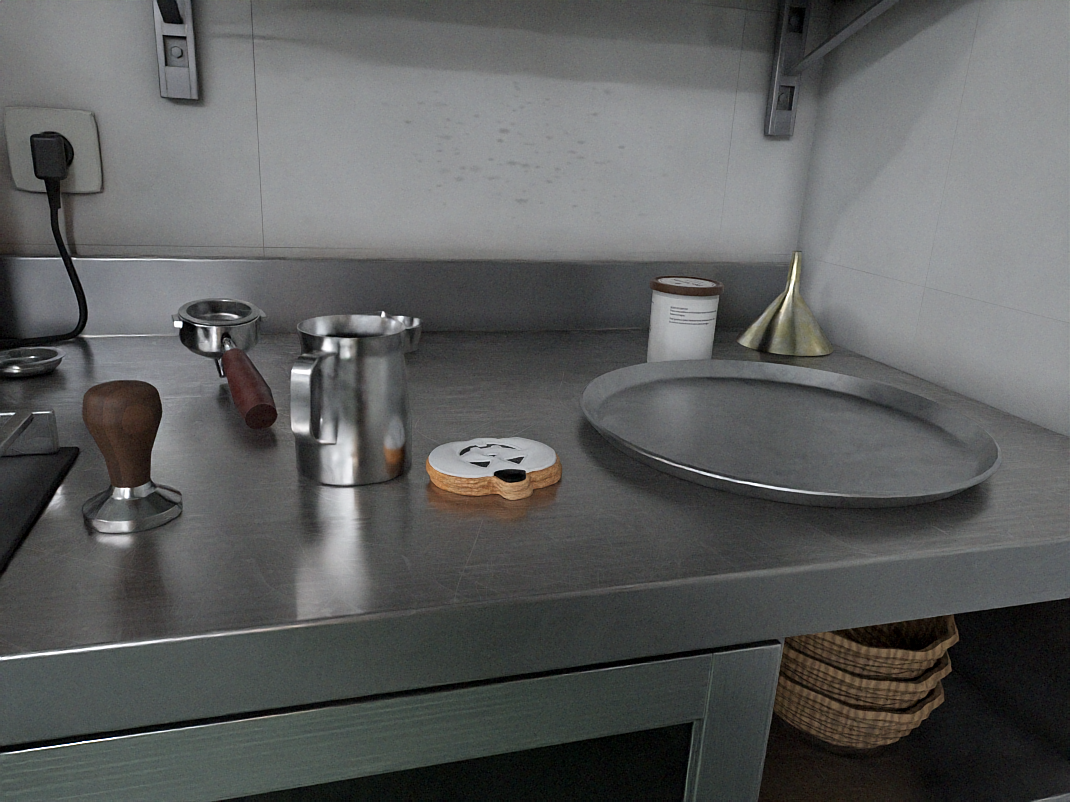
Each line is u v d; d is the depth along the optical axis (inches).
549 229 41.26
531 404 29.92
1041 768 29.00
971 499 23.53
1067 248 29.59
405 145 38.07
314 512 20.57
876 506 22.39
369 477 22.26
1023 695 31.16
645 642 18.50
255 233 37.41
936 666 28.76
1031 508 23.13
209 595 16.71
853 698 28.05
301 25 35.34
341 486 22.16
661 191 42.32
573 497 22.25
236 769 17.35
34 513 19.42
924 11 35.78
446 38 37.14
